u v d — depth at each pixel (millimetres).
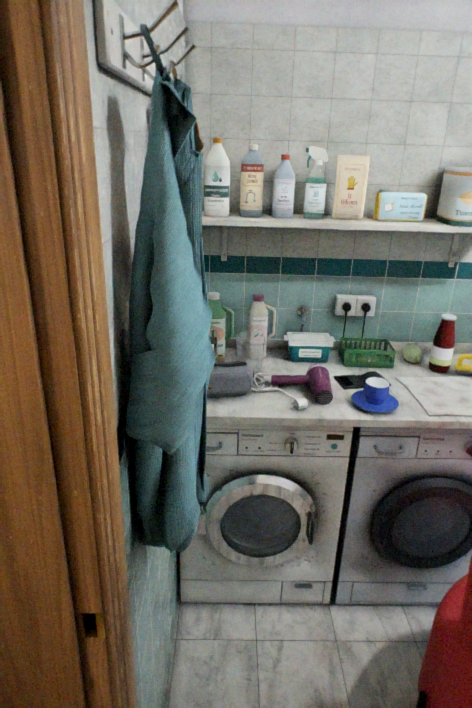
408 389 1833
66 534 715
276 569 1916
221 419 1622
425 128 1893
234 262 2082
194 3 1736
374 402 1682
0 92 490
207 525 1779
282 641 1849
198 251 813
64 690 828
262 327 1998
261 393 1775
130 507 947
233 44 1778
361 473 1748
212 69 1808
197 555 1883
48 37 483
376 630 1903
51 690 827
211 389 1686
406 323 2197
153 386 800
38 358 604
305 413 1652
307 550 1881
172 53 1416
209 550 1874
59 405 634
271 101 1850
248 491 1721
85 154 562
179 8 1563
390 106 1862
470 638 1355
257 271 2098
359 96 1848
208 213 1863
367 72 1818
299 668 1756
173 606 1819
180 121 728
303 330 2170
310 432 1680
